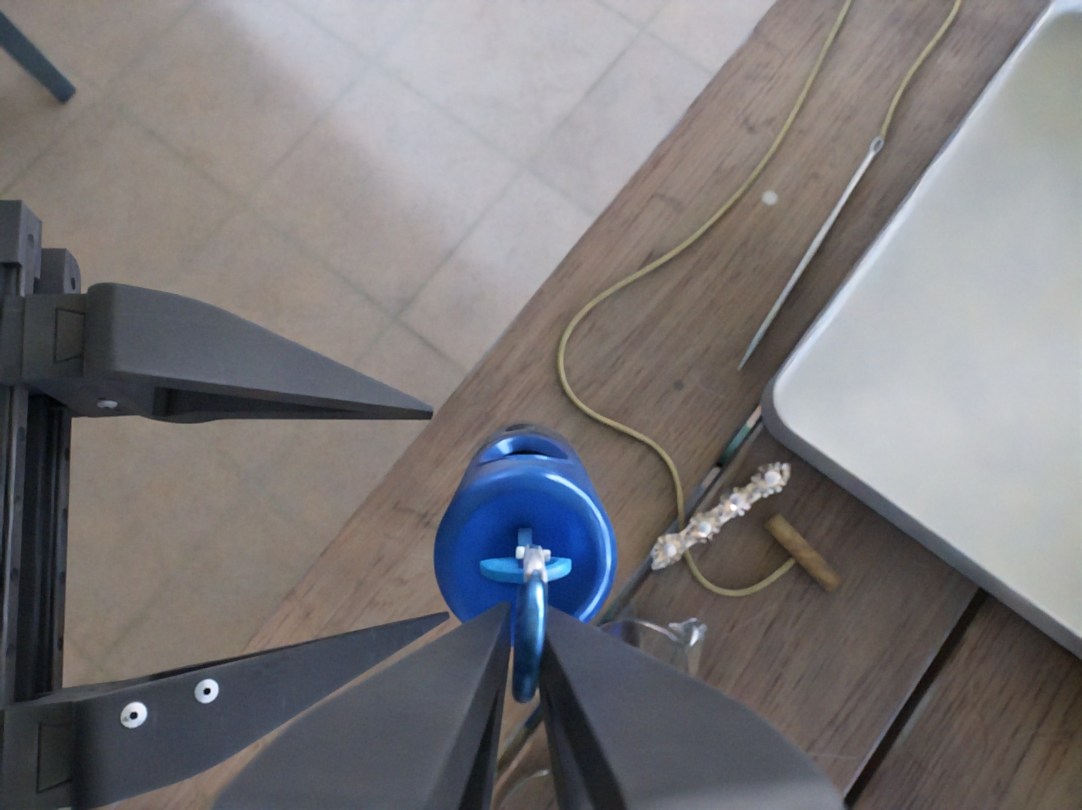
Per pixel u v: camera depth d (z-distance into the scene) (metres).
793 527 0.348
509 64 1.265
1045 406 0.355
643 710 0.085
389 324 1.167
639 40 1.270
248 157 1.236
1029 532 0.342
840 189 0.385
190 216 1.215
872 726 0.328
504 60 1.267
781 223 0.382
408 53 1.274
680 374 0.365
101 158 1.242
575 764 0.110
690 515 0.357
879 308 0.368
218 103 1.260
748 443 0.358
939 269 0.371
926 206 0.379
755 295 0.374
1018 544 0.341
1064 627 0.310
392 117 1.247
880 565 0.343
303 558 1.090
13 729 0.141
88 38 1.294
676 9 1.282
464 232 1.198
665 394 0.363
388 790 0.069
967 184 0.381
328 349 1.160
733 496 0.339
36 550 0.172
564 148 1.228
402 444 1.124
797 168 0.389
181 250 1.202
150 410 0.193
